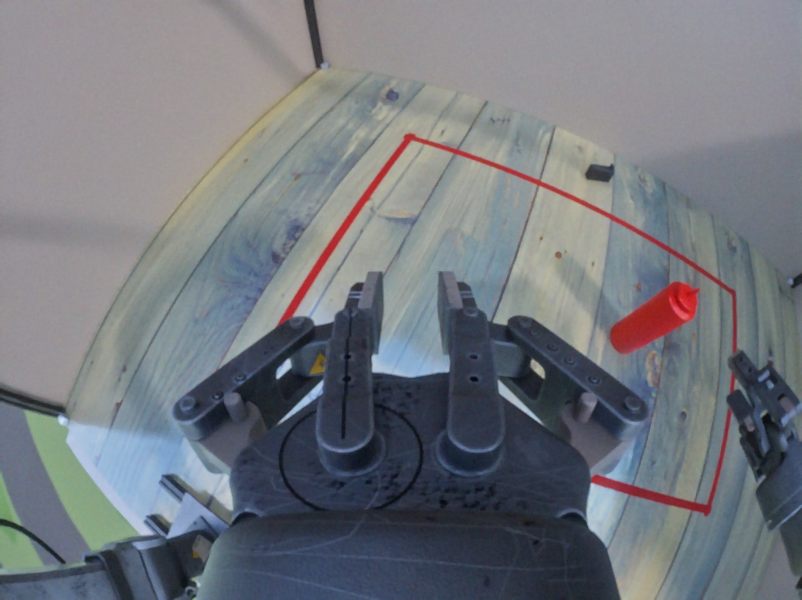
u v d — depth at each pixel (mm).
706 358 446
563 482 58
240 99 612
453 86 708
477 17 514
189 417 72
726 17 214
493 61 599
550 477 60
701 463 371
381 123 663
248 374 89
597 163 627
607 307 490
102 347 464
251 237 548
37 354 338
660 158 575
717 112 387
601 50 450
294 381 116
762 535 270
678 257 532
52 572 88
